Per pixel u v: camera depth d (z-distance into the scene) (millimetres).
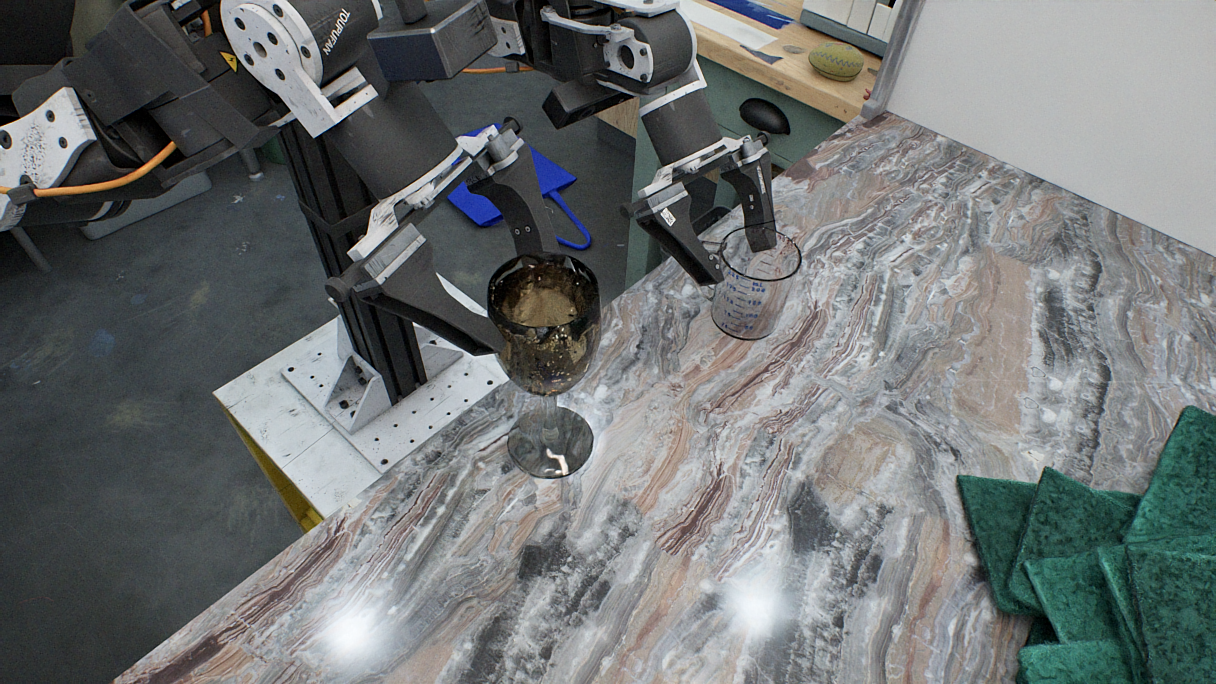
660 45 545
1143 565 406
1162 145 724
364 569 476
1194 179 721
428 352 934
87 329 1618
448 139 385
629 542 499
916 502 532
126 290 1705
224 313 1671
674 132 565
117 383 1522
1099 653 411
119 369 1547
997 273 710
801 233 736
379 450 892
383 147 364
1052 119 783
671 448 553
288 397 951
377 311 819
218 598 1230
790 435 567
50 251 1782
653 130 575
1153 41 681
